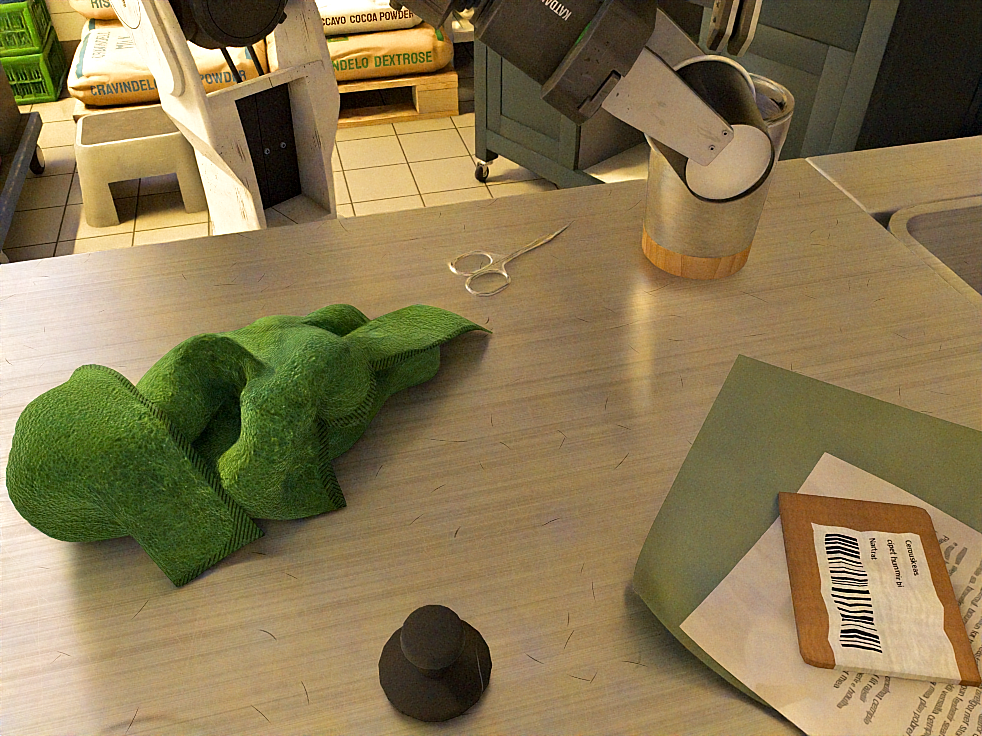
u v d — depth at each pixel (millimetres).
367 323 467
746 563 380
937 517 402
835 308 530
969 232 646
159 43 761
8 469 354
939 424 451
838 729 323
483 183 2473
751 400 464
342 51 2595
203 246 583
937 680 337
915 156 687
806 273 559
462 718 328
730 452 435
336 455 423
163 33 758
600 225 604
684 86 373
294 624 359
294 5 848
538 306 531
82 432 359
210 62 2519
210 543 377
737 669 338
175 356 390
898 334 510
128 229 2281
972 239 652
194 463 371
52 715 328
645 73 372
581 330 513
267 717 328
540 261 569
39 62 2817
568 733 324
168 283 550
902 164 677
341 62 2609
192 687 337
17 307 530
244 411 374
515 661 347
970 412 458
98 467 355
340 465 429
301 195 970
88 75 2456
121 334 509
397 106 2830
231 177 867
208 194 933
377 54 2627
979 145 703
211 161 885
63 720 327
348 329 460
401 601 368
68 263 567
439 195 2420
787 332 511
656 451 436
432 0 369
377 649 351
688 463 429
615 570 381
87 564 382
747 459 431
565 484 419
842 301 536
